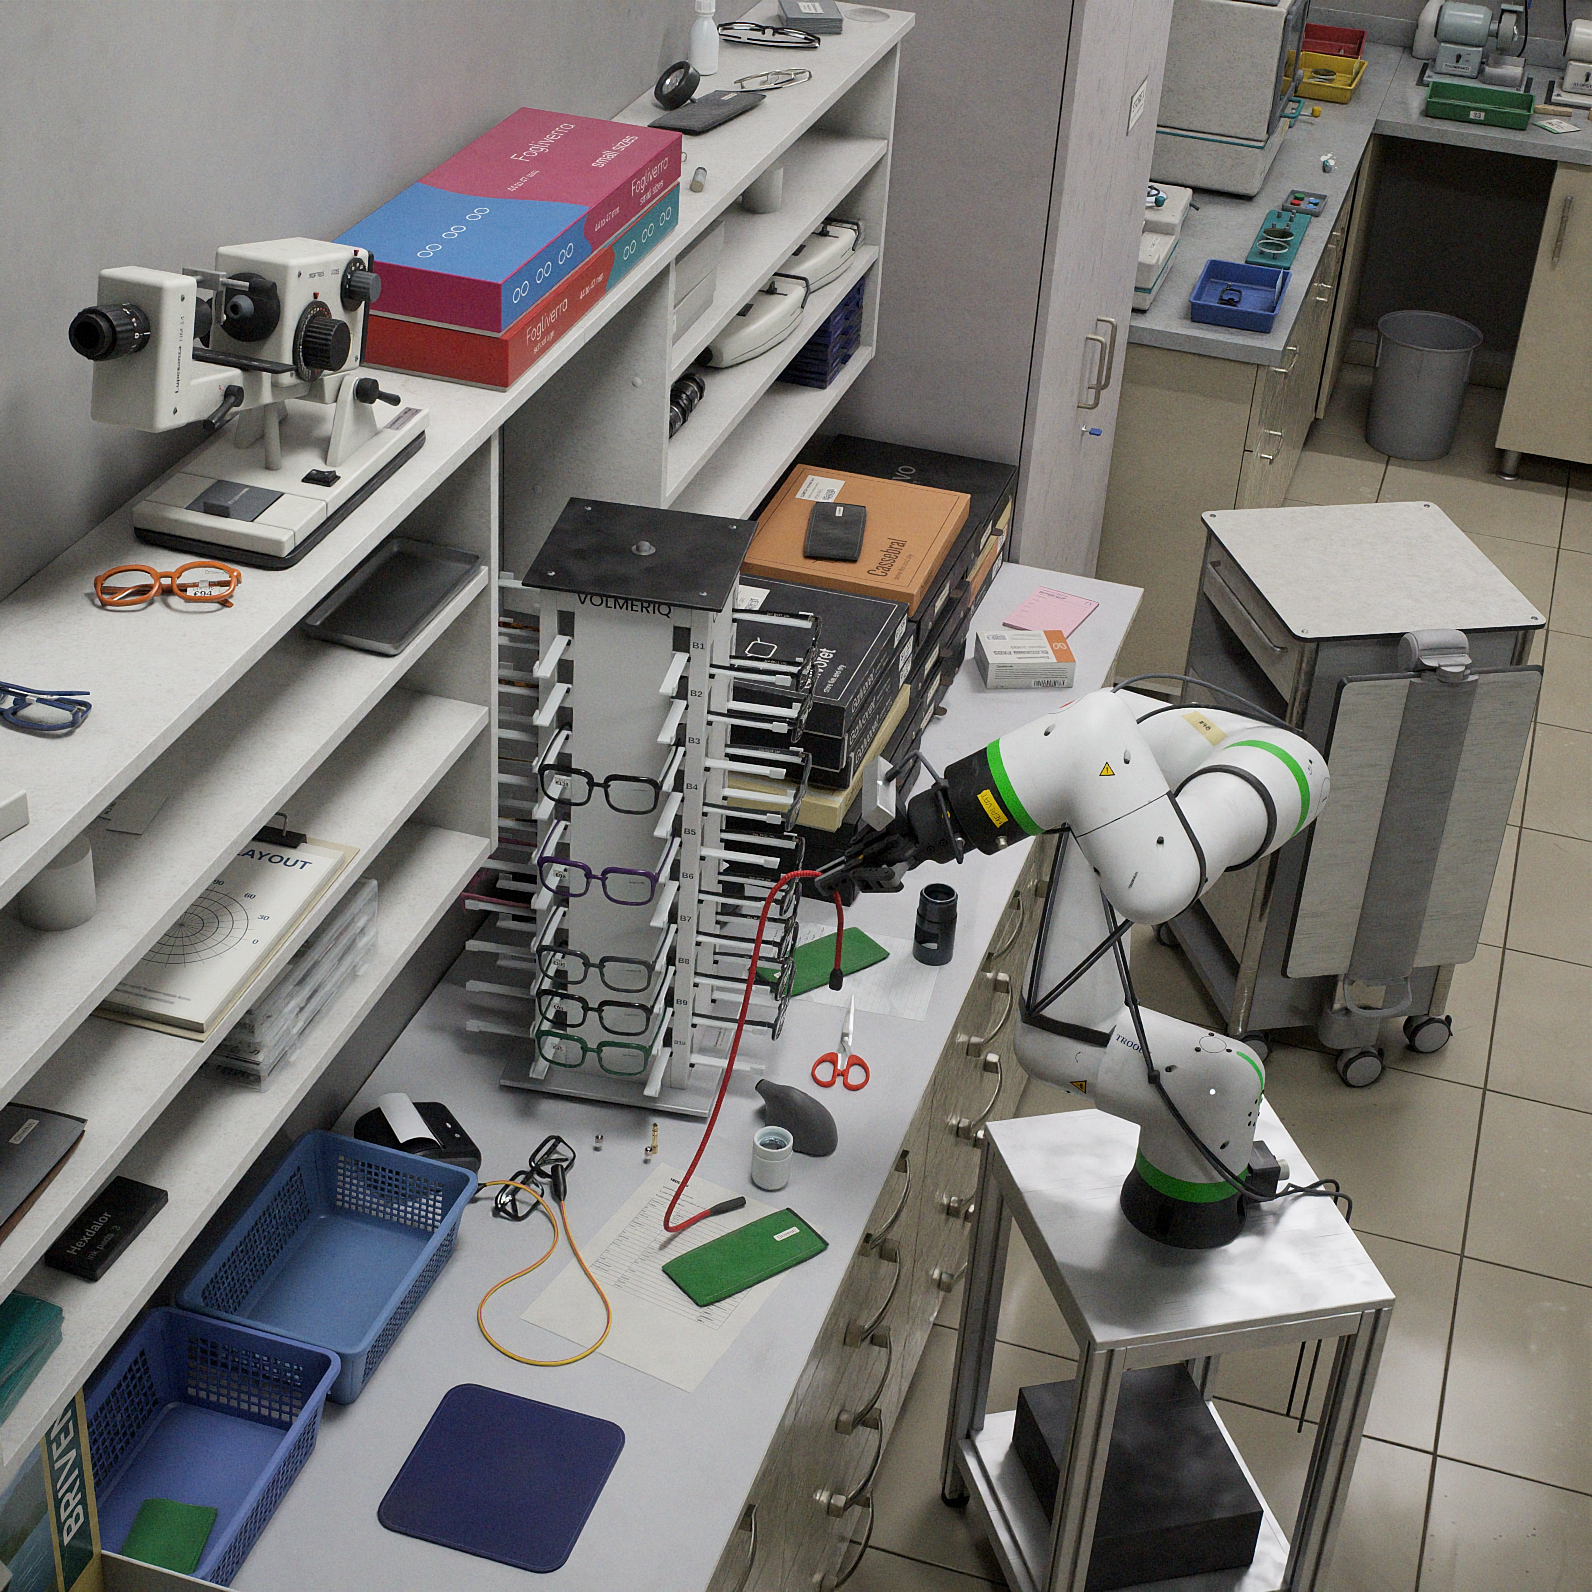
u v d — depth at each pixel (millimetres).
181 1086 2129
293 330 2149
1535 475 6812
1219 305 5094
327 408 2358
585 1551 2495
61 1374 2046
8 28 1926
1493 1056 4658
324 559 2174
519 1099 3065
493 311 2439
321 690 2337
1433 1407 3906
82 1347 2072
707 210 2948
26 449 2071
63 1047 2138
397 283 2456
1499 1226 4266
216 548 2155
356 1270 2800
